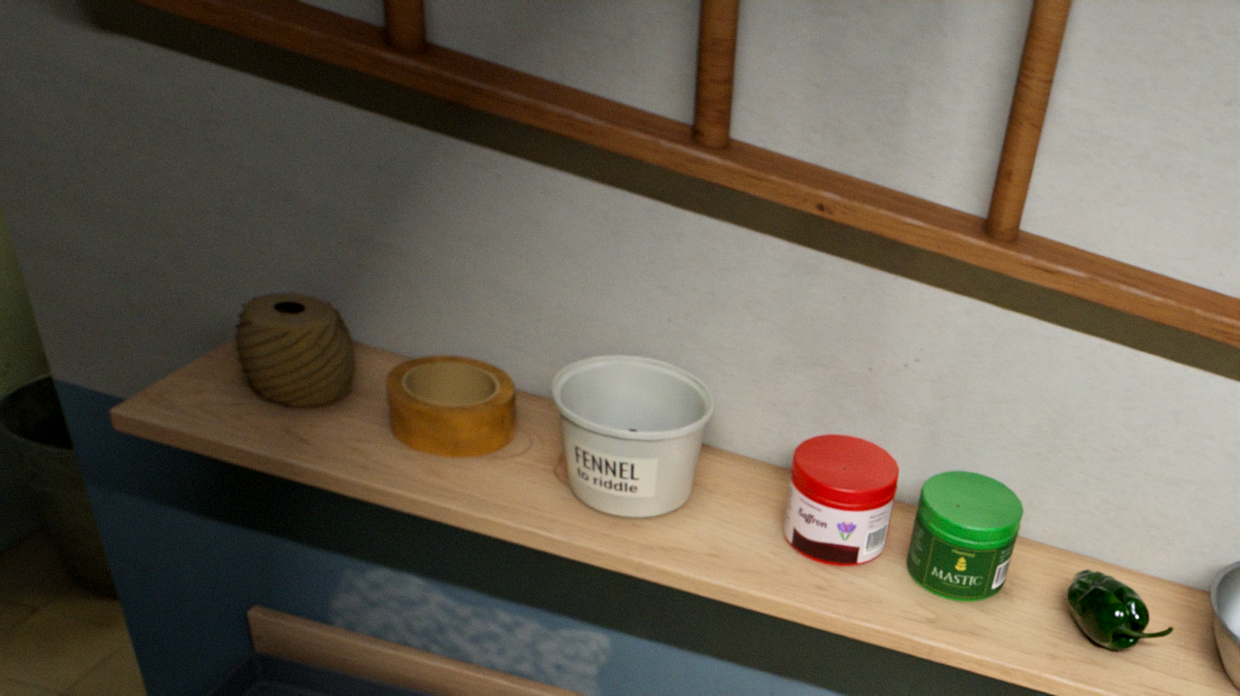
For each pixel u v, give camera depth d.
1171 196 1.072
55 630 2.525
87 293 1.240
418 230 1.163
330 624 1.485
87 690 2.436
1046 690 1.143
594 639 1.457
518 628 1.458
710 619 1.420
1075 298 1.138
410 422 1.112
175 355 1.274
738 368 1.218
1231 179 1.059
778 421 1.250
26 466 2.412
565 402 1.116
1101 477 1.252
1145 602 1.268
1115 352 1.167
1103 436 1.223
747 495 1.219
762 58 1.037
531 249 1.163
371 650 1.473
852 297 1.160
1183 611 1.275
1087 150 1.056
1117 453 1.233
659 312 1.189
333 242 1.179
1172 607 1.275
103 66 1.097
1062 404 1.206
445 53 1.026
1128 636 1.175
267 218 1.170
